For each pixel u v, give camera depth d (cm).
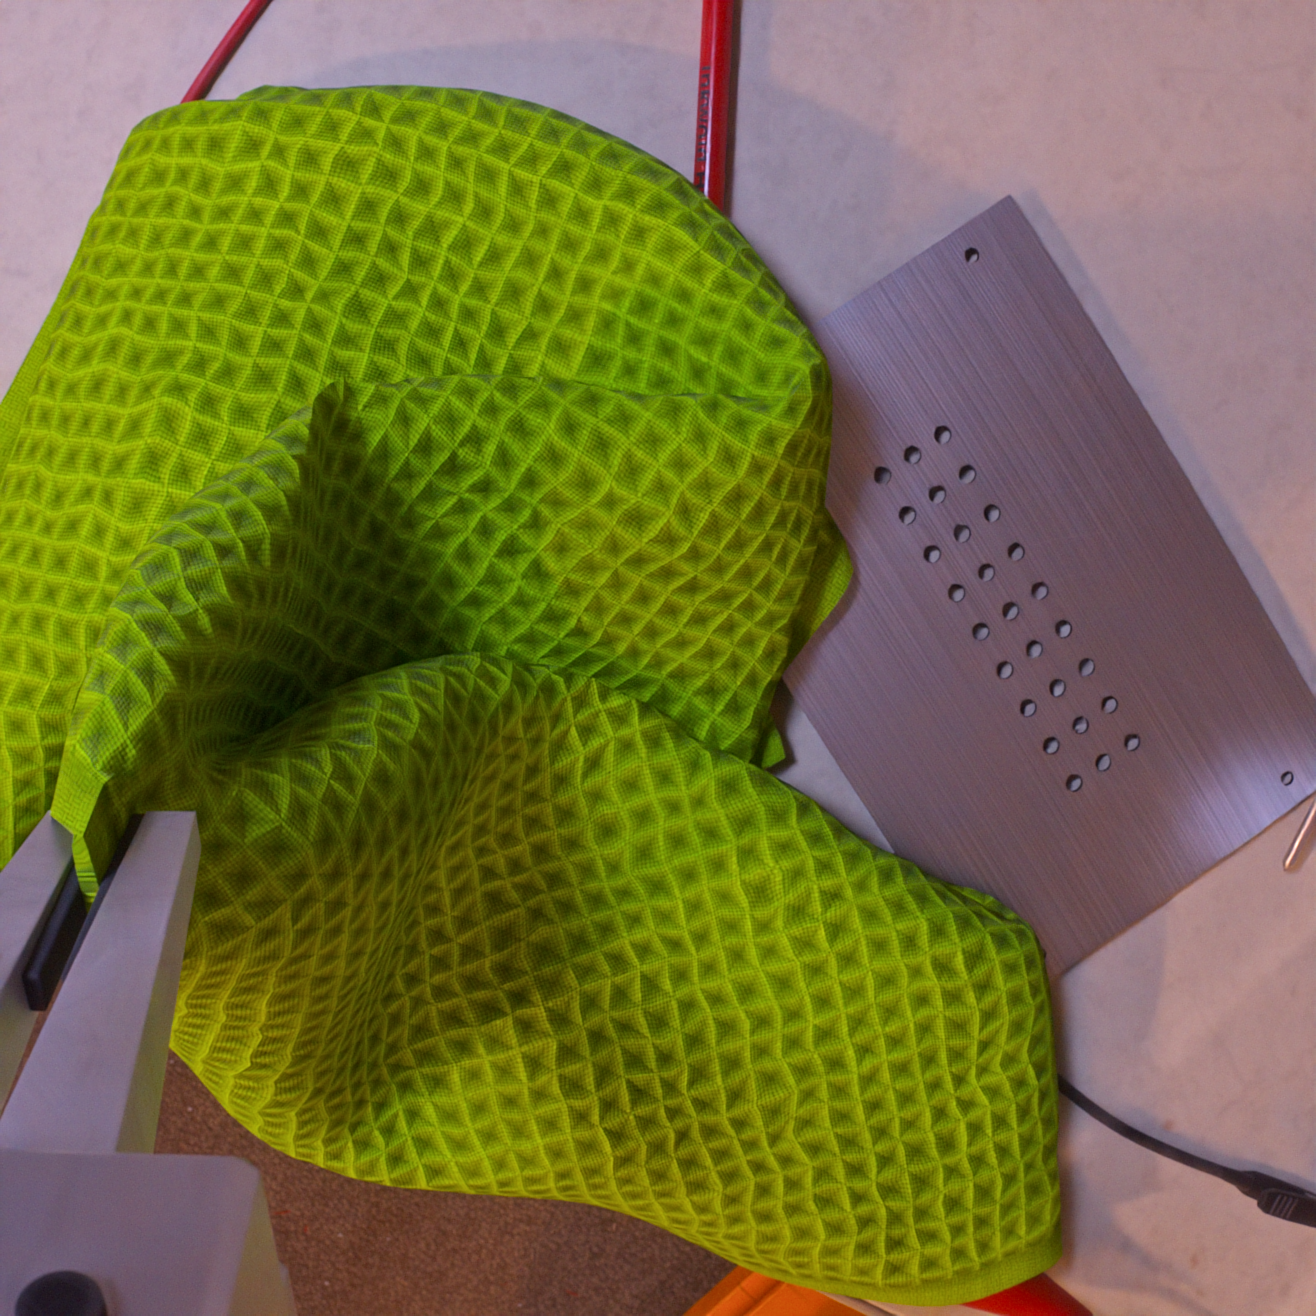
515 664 30.7
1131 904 36.2
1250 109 35.1
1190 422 35.7
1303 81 35.0
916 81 34.9
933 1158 34.3
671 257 31.4
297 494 25.8
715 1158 33.7
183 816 19.5
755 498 30.7
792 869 33.0
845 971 33.1
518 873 32.6
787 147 35.0
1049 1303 35.8
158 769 20.0
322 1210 119.6
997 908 35.3
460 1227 119.9
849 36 34.8
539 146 31.9
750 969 33.0
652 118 34.9
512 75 34.8
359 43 34.6
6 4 34.3
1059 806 36.0
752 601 32.6
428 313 31.9
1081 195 35.2
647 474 30.1
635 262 31.6
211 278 31.1
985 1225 34.7
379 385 28.9
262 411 30.4
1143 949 36.8
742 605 32.6
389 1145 32.9
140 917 17.5
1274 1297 37.7
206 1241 10.6
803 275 35.3
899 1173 34.2
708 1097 33.2
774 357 30.9
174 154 31.7
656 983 33.0
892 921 33.2
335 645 30.6
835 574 34.5
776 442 30.1
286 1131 30.9
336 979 26.0
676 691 33.6
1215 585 35.6
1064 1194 37.3
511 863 32.5
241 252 31.1
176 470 30.1
